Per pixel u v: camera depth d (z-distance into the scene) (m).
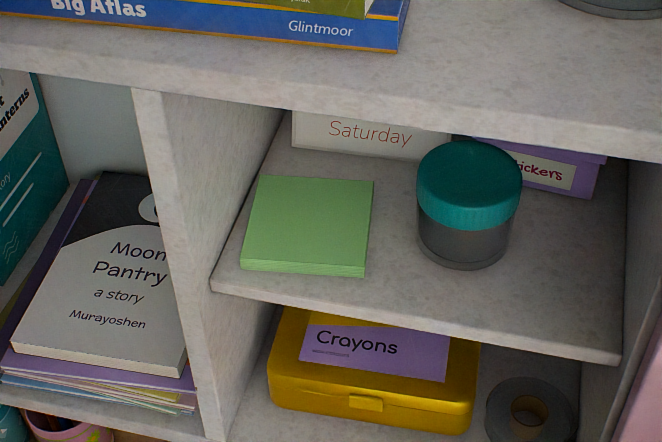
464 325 0.515
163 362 0.644
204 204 0.514
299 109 0.410
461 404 0.617
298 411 0.665
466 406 0.619
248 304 0.645
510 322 0.516
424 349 0.647
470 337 0.520
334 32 0.413
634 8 0.438
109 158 0.810
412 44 0.420
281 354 0.647
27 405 0.684
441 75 0.403
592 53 0.412
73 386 0.669
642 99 0.388
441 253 0.554
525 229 0.568
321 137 0.620
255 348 0.686
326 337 0.656
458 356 0.643
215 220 0.538
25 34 0.432
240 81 0.407
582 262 0.547
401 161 0.615
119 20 0.433
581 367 0.686
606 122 0.377
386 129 0.607
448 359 0.641
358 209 0.569
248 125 0.573
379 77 0.402
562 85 0.396
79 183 0.801
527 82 0.398
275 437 0.650
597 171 0.567
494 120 0.387
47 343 0.658
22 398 0.678
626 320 0.506
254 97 0.412
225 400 0.627
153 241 0.729
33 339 0.660
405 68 0.407
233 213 0.572
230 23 0.421
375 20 0.404
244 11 0.415
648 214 0.492
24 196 0.767
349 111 0.404
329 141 0.620
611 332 0.509
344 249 0.545
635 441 0.486
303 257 0.541
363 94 0.395
